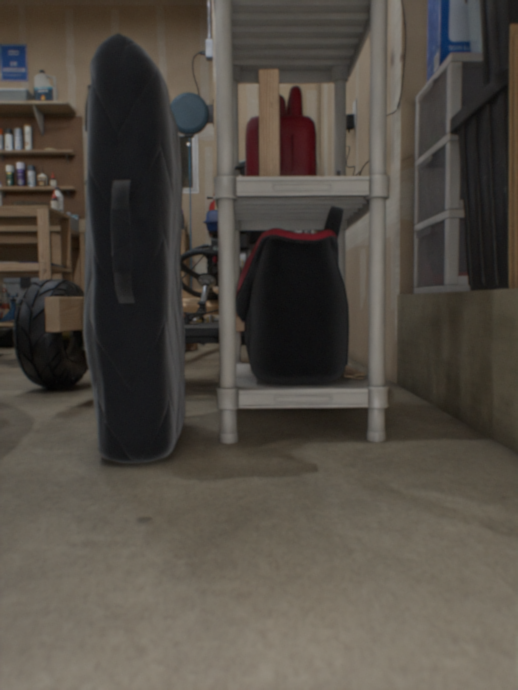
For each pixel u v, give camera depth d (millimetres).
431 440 1192
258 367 1230
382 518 767
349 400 1173
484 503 821
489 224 1360
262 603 554
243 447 1146
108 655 475
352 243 2844
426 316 1640
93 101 945
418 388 1726
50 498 857
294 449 1127
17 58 5431
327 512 790
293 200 1351
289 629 510
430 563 636
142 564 638
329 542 692
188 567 630
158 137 956
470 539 699
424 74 1905
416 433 1255
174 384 1063
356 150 2718
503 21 1332
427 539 699
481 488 887
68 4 5407
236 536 712
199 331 1726
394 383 2015
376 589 579
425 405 1589
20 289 5057
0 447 1164
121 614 537
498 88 1220
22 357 1819
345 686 435
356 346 2759
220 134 1143
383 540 697
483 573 612
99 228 961
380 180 1145
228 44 1133
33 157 5470
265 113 1150
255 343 1236
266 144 1154
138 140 942
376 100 1141
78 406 1617
